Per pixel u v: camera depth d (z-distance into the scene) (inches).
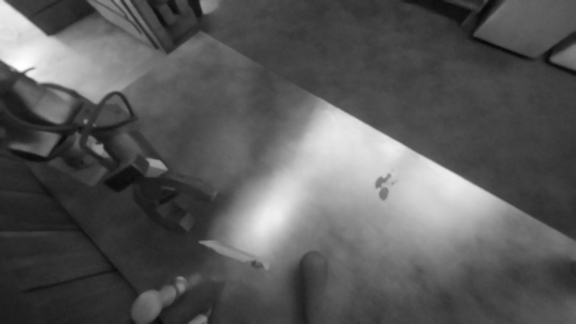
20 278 11.22
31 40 73.92
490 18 63.86
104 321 12.29
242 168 19.70
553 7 55.02
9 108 10.11
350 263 16.31
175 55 26.01
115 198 18.68
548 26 58.06
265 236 17.20
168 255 16.71
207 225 17.62
